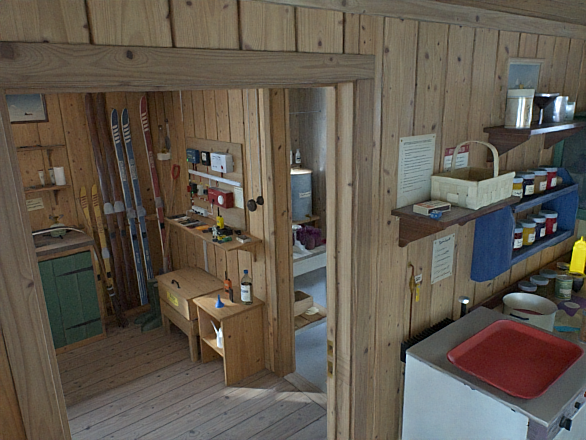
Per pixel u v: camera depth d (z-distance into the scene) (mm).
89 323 3569
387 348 1755
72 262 3397
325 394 2947
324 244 3404
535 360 1556
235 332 3014
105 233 4061
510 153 2068
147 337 3701
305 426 2681
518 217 2256
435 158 1703
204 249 3689
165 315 3630
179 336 3703
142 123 4010
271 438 2595
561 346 1625
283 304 3002
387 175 1544
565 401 1355
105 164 3941
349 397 1662
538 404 1345
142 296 4136
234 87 1178
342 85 1390
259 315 3118
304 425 2689
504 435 1391
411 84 1530
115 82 930
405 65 1489
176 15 982
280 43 1165
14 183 853
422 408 1636
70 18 858
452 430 1547
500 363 1544
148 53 945
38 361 930
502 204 1645
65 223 3831
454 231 1895
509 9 1713
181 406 2879
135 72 936
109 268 3912
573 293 2380
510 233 1865
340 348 1646
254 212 3004
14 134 3472
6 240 850
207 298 3193
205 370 3244
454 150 1700
